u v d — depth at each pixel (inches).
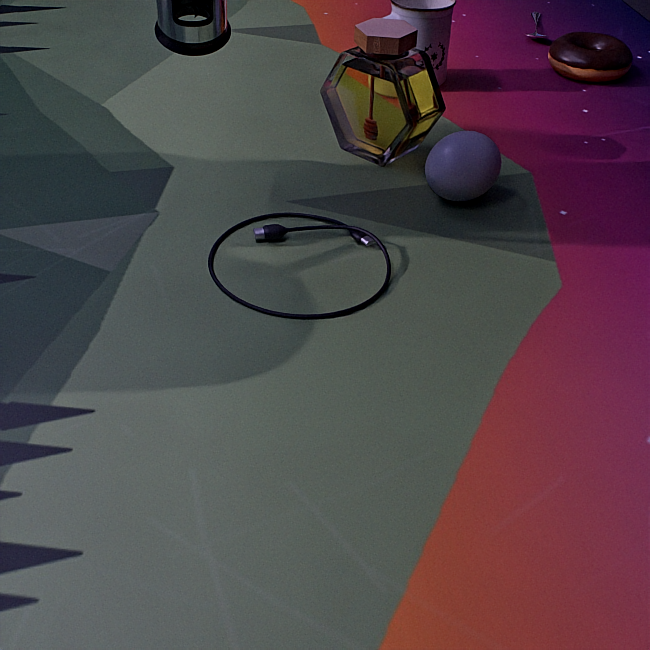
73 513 17.03
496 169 26.64
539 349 21.51
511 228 26.40
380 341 21.70
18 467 18.02
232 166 29.64
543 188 28.59
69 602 15.35
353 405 19.74
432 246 25.48
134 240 25.57
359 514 17.11
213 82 36.08
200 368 20.76
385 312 22.73
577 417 19.49
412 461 18.31
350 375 20.61
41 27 41.99
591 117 33.56
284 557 16.23
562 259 24.98
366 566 16.08
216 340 21.66
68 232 25.91
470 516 17.09
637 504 17.38
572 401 19.93
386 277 23.80
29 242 25.42
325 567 16.05
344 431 19.04
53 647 14.60
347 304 23.00
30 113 33.27
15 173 29.08
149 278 23.92
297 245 25.43
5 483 17.65
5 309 22.64
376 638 14.84
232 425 19.15
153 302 22.98
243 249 25.22
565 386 20.36
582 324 22.39
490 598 15.53
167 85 35.76
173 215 26.82
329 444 18.70
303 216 26.72
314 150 30.76
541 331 22.12
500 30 42.30
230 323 22.25
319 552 16.34
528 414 19.55
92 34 41.14
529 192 28.35
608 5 46.22
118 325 22.13
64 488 17.57
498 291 23.59
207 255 24.93
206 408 19.60
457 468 18.16
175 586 15.66
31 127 32.19
